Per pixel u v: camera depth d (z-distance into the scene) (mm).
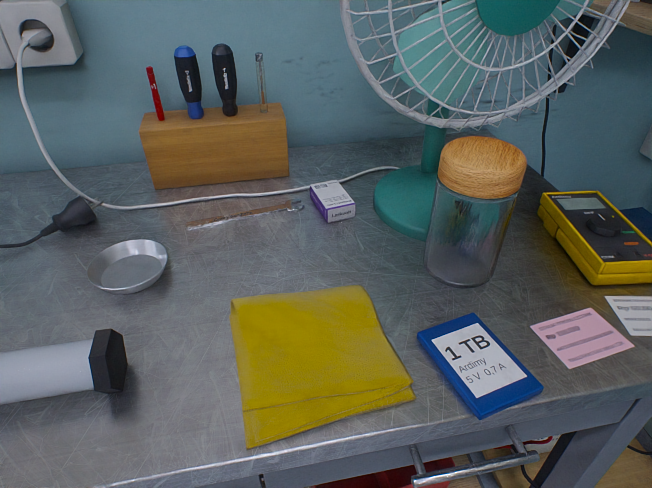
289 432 365
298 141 791
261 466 365
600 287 507
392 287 509
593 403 414
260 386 390
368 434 370
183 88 621
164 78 684
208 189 682
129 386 408
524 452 455
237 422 379
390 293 501
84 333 458
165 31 646
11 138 694
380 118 795
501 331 457
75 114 691
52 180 706
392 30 409
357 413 380
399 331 457
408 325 464
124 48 649
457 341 434
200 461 353
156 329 461
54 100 673
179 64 600
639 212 960
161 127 630
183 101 711
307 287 510
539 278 519
